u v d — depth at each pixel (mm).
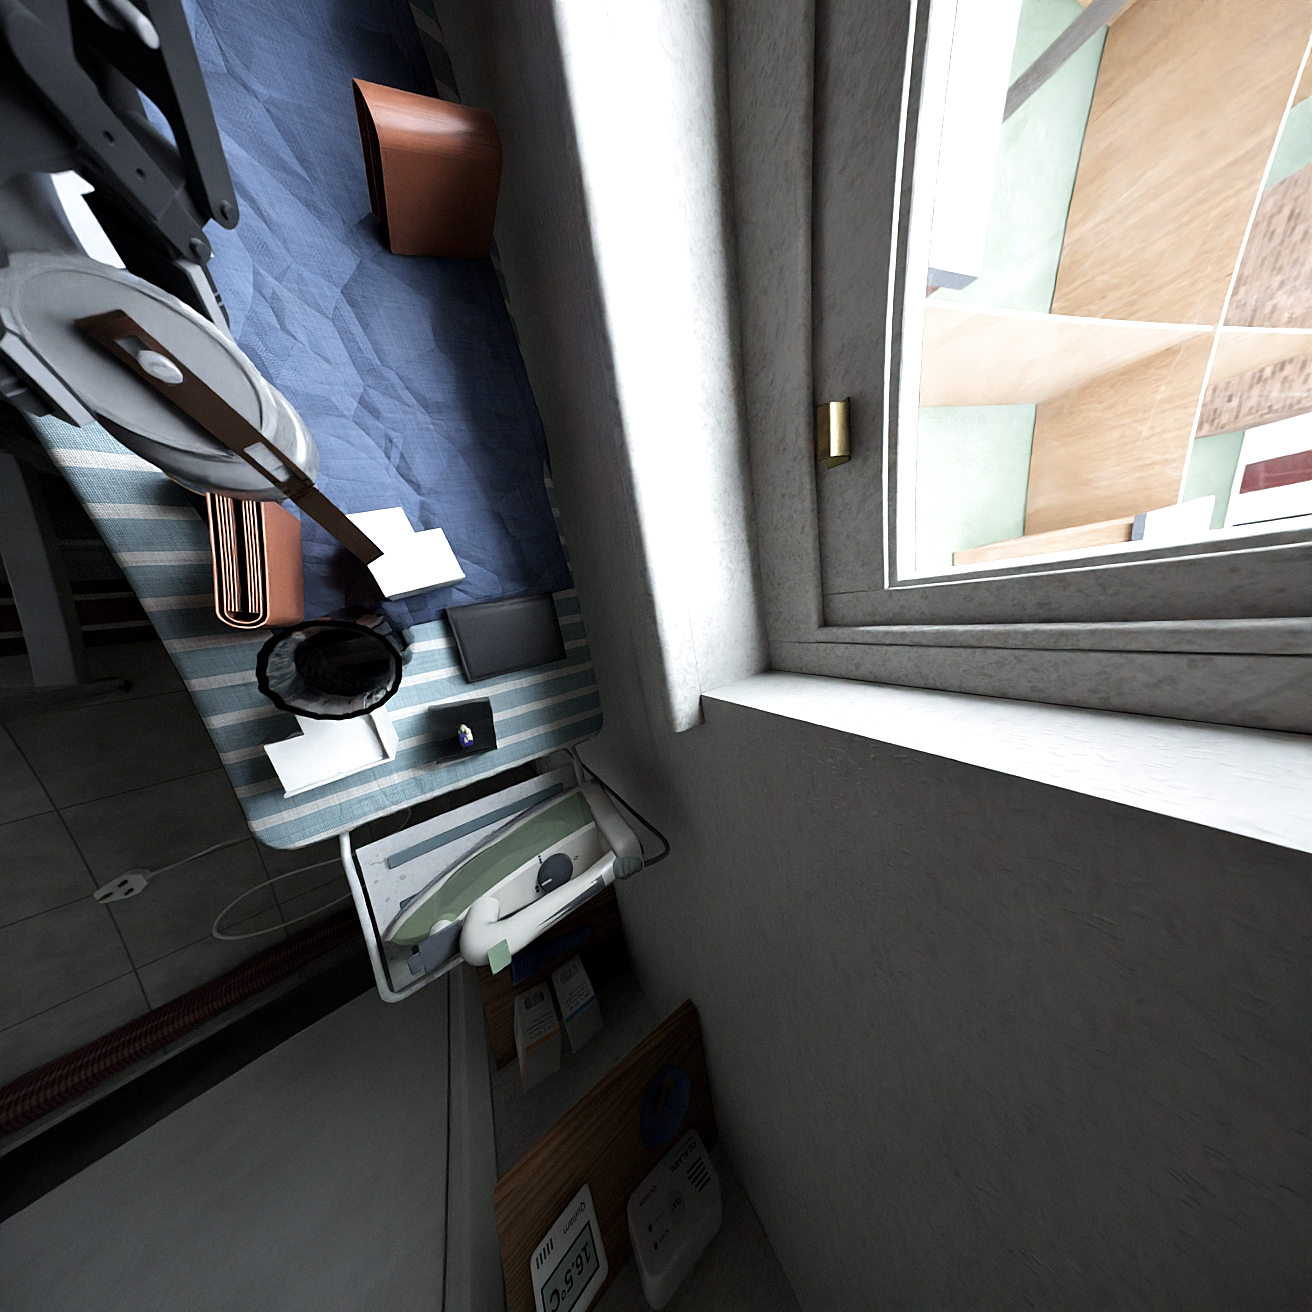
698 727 449
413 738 475
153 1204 847
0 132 141
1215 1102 195
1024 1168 272
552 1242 553
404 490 450
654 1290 568
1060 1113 244
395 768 470
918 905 273
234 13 394
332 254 418
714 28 371
